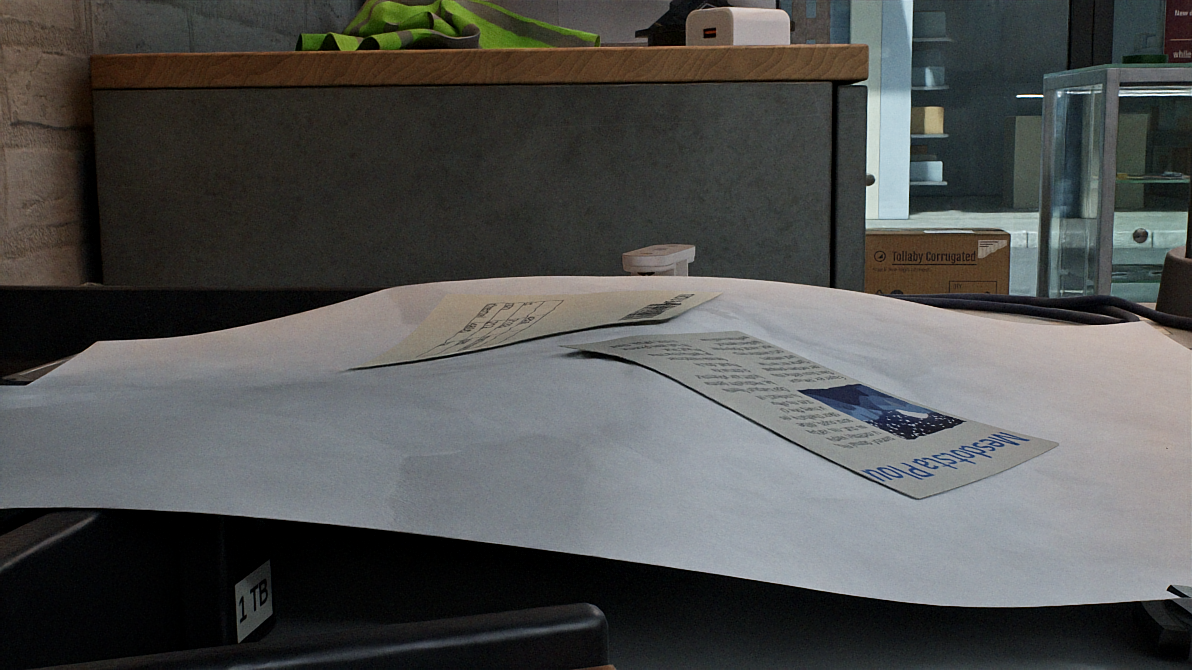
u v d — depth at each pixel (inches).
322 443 9.27
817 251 29.43
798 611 9.59
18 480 8.27
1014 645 8.93
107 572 7.77
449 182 29.69
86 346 18.95
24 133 28.01
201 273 30.30
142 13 33.94
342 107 29.61
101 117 29.95
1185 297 22.91
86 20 30.84
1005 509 10.85
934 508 10.49
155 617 8.33
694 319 15.14
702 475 9.81
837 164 29.24
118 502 7.83
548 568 10.60
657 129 29.27
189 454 8.87
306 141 29.75
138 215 30.20
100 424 9.70
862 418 12.70
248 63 29.59
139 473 8.42
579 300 17.36
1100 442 13.16
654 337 13.47
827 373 14.06
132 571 8.05
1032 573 9.21
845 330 16.09
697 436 10.52
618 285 18.24
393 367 15.13
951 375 15.05
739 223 29.45
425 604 9.81
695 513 9.06
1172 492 11.55
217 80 29.68
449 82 29.40
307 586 10.23
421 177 29.71
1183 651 8.63
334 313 18.14
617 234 29.63
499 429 9.90
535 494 8.84
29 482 8.21
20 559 6.95
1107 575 9.20
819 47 28.84
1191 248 23.07
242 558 8.77
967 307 25.27
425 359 15.38
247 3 41.82
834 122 29.42
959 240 116.66
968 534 9.99
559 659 6.31
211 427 9.57
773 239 29.45
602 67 29.16
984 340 16.72
